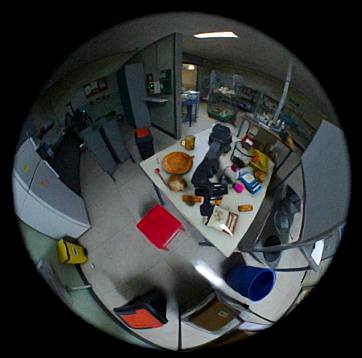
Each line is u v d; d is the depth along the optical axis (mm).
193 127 2493
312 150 424
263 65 1246
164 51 713
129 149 1952
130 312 226
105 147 1110
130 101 1701
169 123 1945
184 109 2390
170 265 864
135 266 821
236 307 349
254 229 1059
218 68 3618
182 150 762
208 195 374
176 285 722
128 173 1574
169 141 2081
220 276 765
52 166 615
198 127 2504
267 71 1596
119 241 972
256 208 493
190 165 649
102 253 838
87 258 726
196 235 1067
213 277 767
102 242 924
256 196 538
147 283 712
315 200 255
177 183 522
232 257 888
